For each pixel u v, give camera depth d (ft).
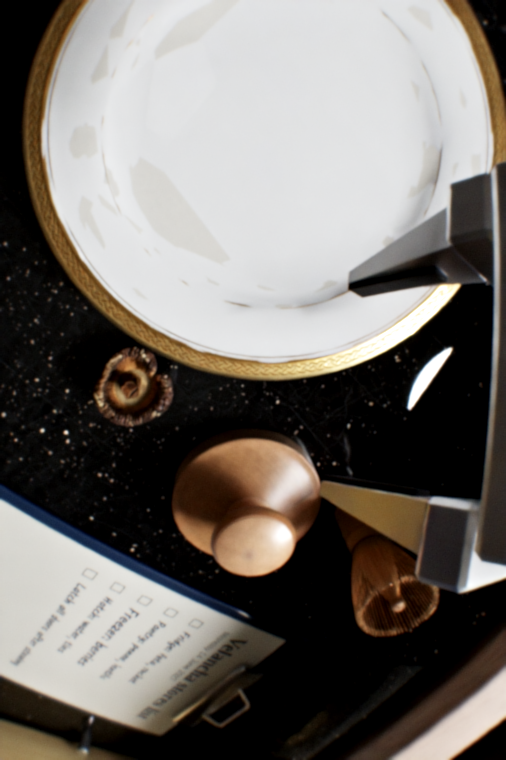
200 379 0.893
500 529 0.210
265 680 1.247
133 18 0.618
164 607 1.076
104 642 1.109
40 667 1.136
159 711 1.248
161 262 0.767
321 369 0.838
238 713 1.187
